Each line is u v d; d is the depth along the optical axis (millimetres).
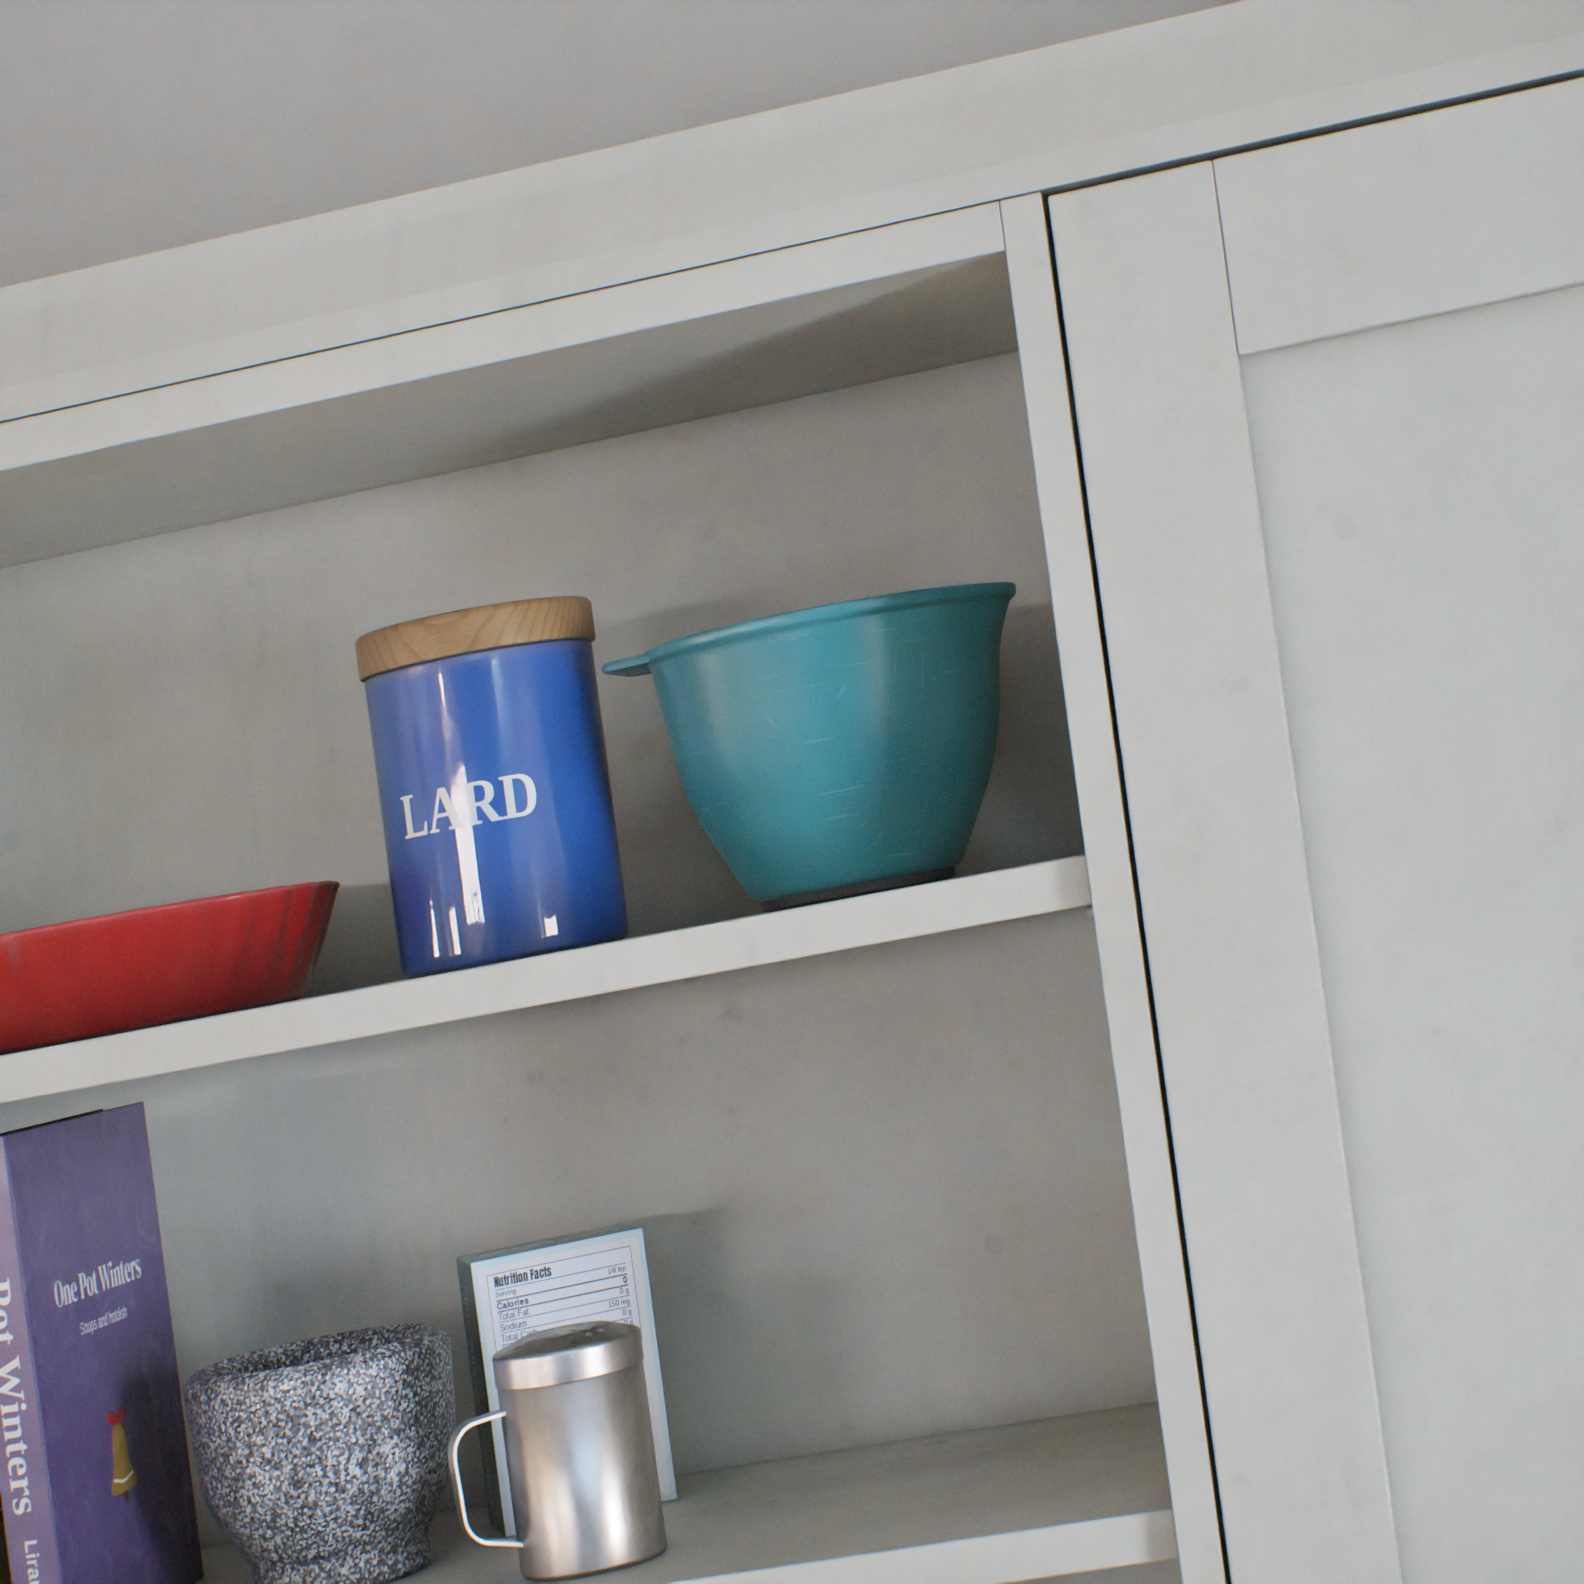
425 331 1527
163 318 1537
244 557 1860
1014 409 1778
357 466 1753
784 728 1573
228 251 1519
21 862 1886
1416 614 1453
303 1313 1858
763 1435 1810
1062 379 1473
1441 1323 1454
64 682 1880
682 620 1814
